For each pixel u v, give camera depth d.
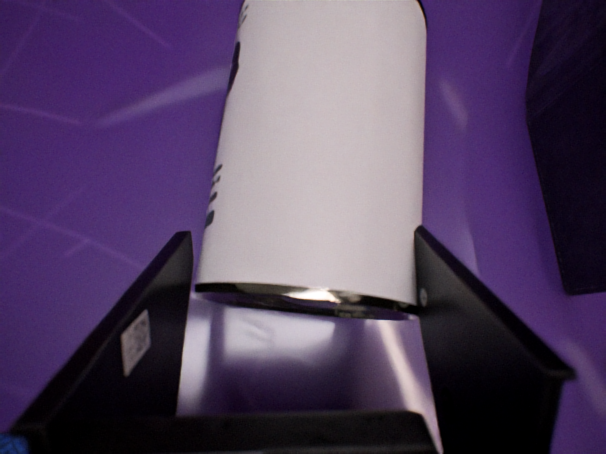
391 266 0.113
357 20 0.125
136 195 0.184
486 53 0.215
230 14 0.211
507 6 0.224
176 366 0.109
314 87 0.118
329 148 0.113
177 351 0.111
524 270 0.187
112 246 0.178
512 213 0.194
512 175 0.199
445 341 0.100
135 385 0.081
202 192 0.187
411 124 0.129
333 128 0.115
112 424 0.059
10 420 0.159
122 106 0.195
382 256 0.111
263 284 0.105
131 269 0.176
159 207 0.184
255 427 0.058
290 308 0.174
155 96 0.197
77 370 0.062
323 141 0.114
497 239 0.190
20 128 0.189
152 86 0.198
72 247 0.177
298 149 0.114
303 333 0.174
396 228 0.116
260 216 0.112
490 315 0.077
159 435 0.057
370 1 0.128
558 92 0.184
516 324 0.073
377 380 0.171
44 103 0.193
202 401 0.165
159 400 0.095
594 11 0.169
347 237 0.108
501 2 0.224
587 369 0.178
